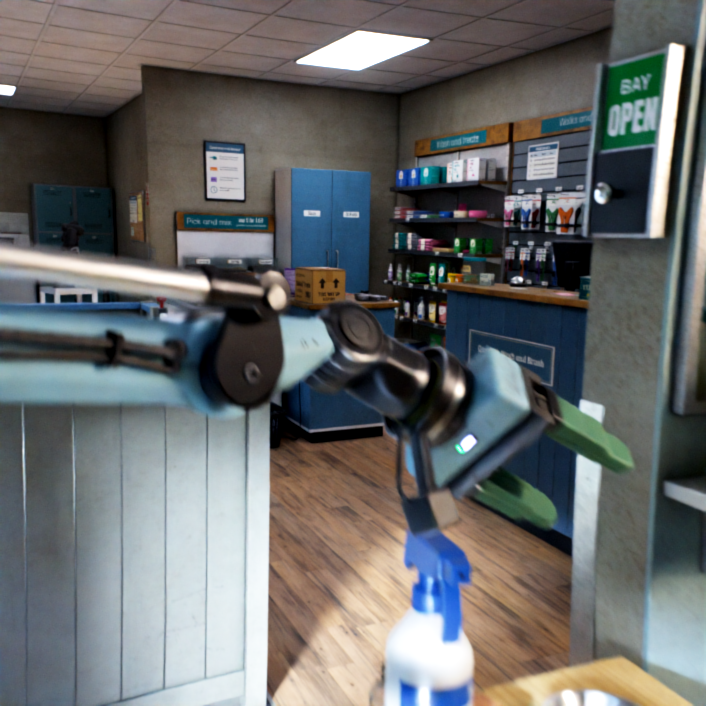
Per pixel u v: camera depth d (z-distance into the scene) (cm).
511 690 84.2
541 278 615.2
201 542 221.3
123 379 39.6
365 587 310.7
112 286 35.3
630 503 99.1
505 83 659.6
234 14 536.1
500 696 83.1
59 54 691.5
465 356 403.5
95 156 1077.9
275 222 776.7
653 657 98.8
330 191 749.7
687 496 92.7
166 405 211.6
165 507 216.4
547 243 613.2
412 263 796.0
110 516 209.7
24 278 32.9
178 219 735.8
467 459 55.0
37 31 614.6
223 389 41.4
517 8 511.0
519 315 362.3
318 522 376.8
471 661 63.3
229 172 752.8
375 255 830.6
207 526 221.5
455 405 52.2
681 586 99.3
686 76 89.4
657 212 91.1
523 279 391.3
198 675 226.7
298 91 771.5
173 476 215.2
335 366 50.2
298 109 773.9
